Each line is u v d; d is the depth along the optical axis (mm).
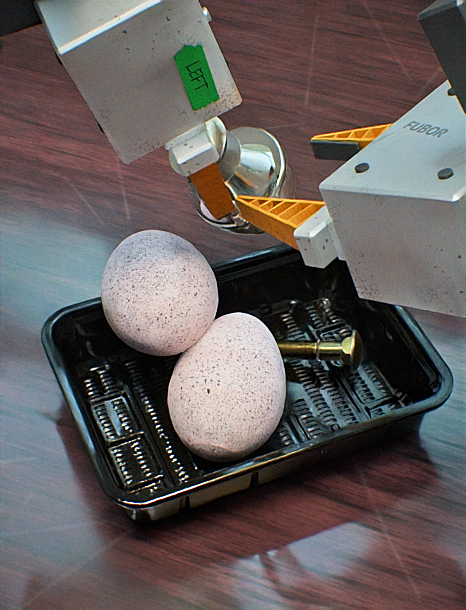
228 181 589
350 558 564
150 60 463
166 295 567
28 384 639
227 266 648
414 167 459
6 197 747
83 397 626
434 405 580
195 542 569
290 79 838
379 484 594
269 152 597
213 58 474
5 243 717
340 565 561
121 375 639
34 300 683
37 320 672
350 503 586
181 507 574
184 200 745
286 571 559
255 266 656
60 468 600
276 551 566
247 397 566
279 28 883
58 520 578
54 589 551
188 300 570
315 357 637
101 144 785
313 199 747
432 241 449
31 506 584
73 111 810
